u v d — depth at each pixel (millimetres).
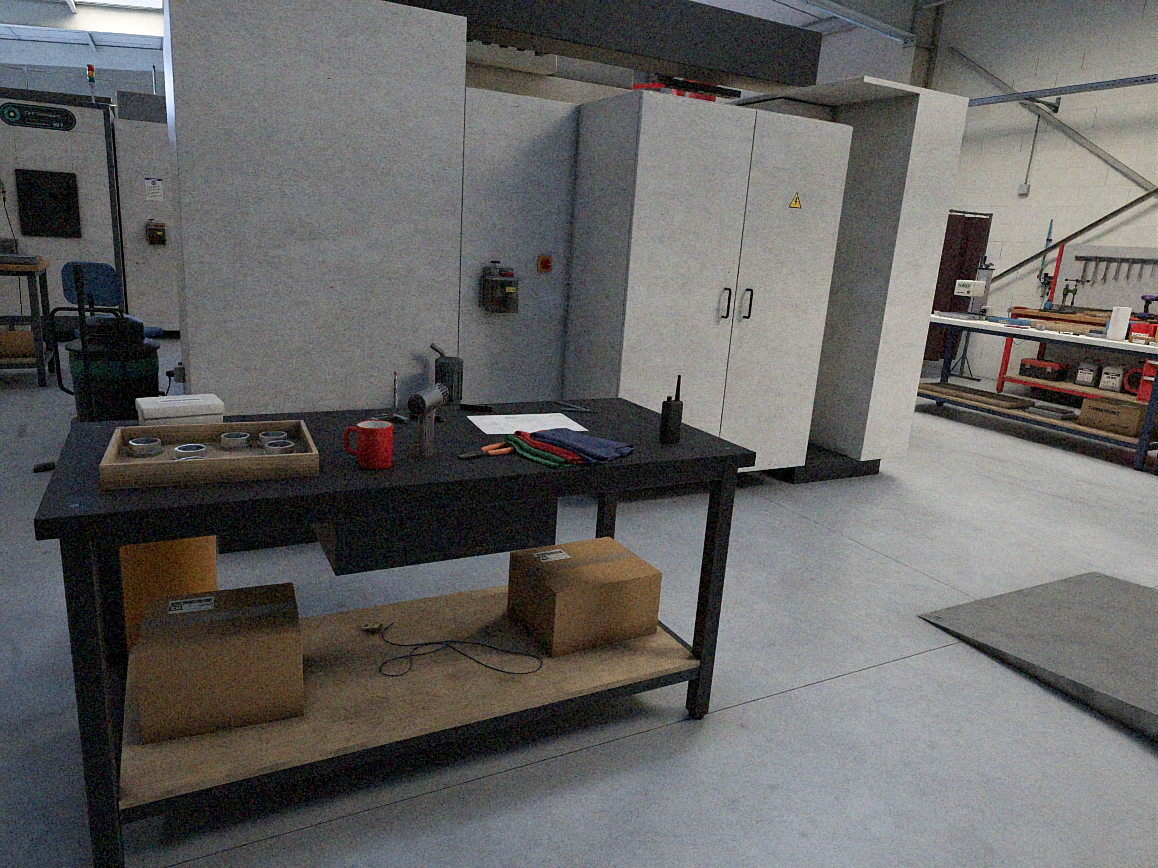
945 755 2148
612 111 3613
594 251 3838
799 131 3822
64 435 4599
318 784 1885
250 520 1511
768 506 4134
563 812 1845
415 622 2287
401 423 2102
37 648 2384
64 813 1745
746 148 3702
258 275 3400
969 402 6476
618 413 2391
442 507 1695
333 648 2120
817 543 3653
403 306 3730
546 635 2158
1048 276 8558
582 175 3902
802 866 1729
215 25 3101
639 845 1759
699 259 3734
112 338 4340
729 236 3783
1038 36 8511
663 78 4824
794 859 1747
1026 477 5023
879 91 4138
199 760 1653
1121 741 2264
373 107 3448
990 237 9135
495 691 1969
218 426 1793
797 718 2275
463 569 3130
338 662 2054
